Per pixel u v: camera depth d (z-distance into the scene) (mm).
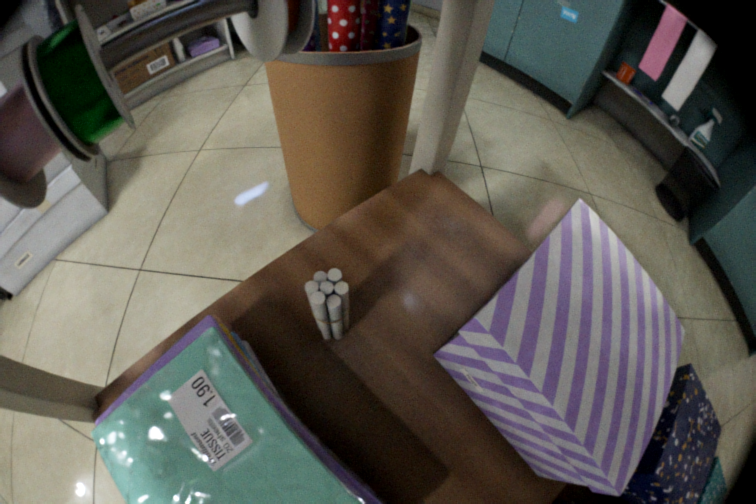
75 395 221
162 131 890
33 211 488
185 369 220
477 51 242
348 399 275
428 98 315
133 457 180
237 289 324
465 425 261
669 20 290
